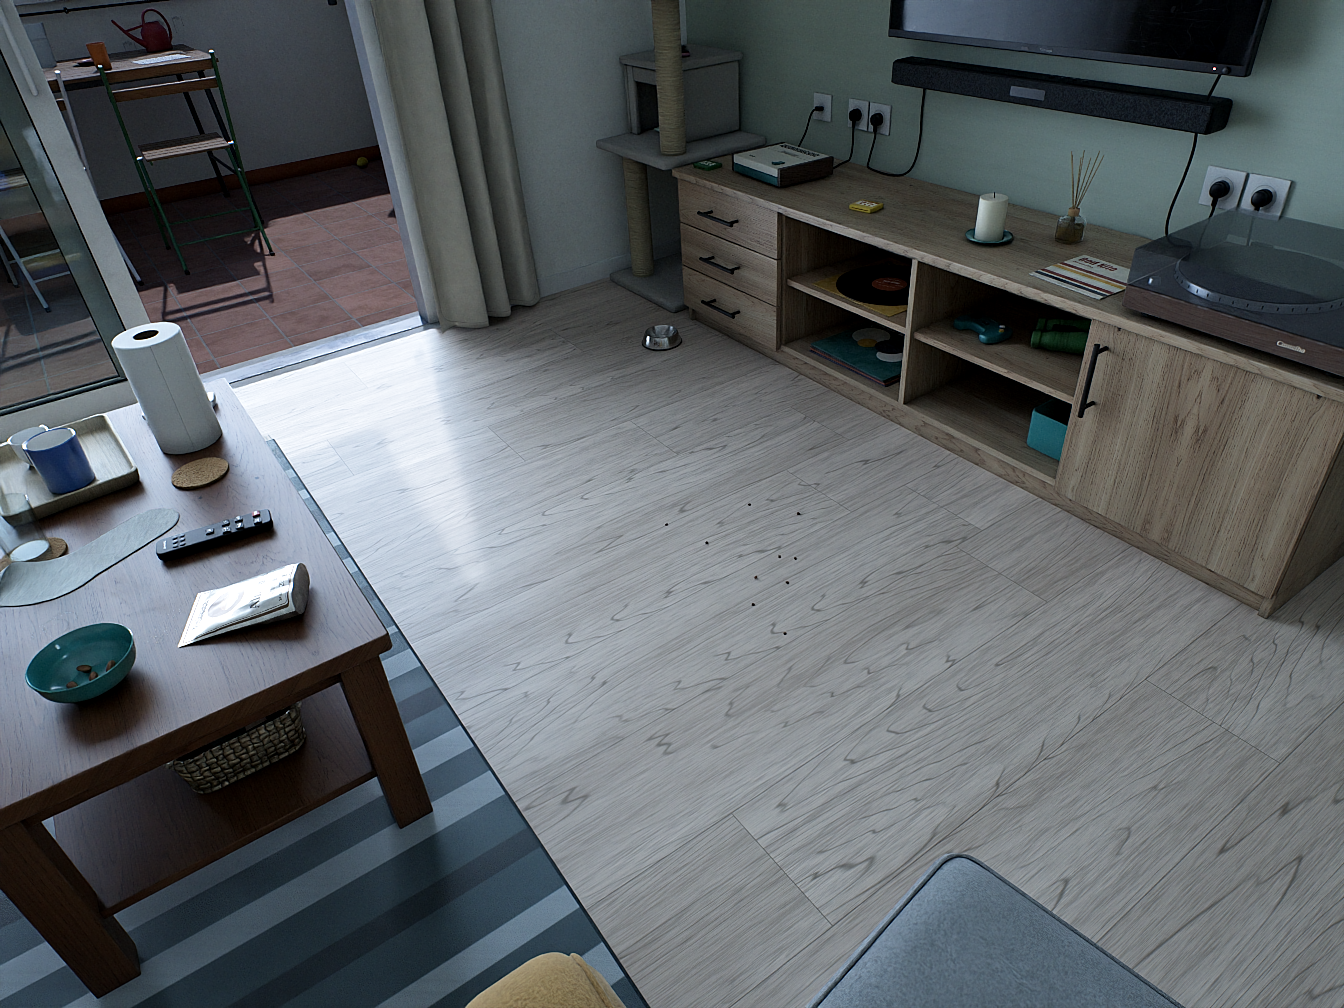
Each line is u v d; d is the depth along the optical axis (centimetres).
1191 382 170.2
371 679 130.9
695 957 129.0
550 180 320.2
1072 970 90.2
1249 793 145.8
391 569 207.2
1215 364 165.2
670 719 165.6
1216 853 137.5
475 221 299.5
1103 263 198.3
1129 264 197.7
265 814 136.1
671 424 254.5
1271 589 172.5
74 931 120.9
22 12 411.3
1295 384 153.9
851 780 152.3
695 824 147.0
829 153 288.9
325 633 127.4
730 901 135.7
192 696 118.7
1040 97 212.3
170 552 142.8
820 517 214.2
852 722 162.6
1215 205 195.7
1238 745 153.6
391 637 187.4
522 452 246.6
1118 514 194.9
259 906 138.8
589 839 145.8
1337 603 180.4
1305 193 183.0
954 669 171.7
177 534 149.7
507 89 296.8
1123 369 180.9
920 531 207.5
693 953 129.5
